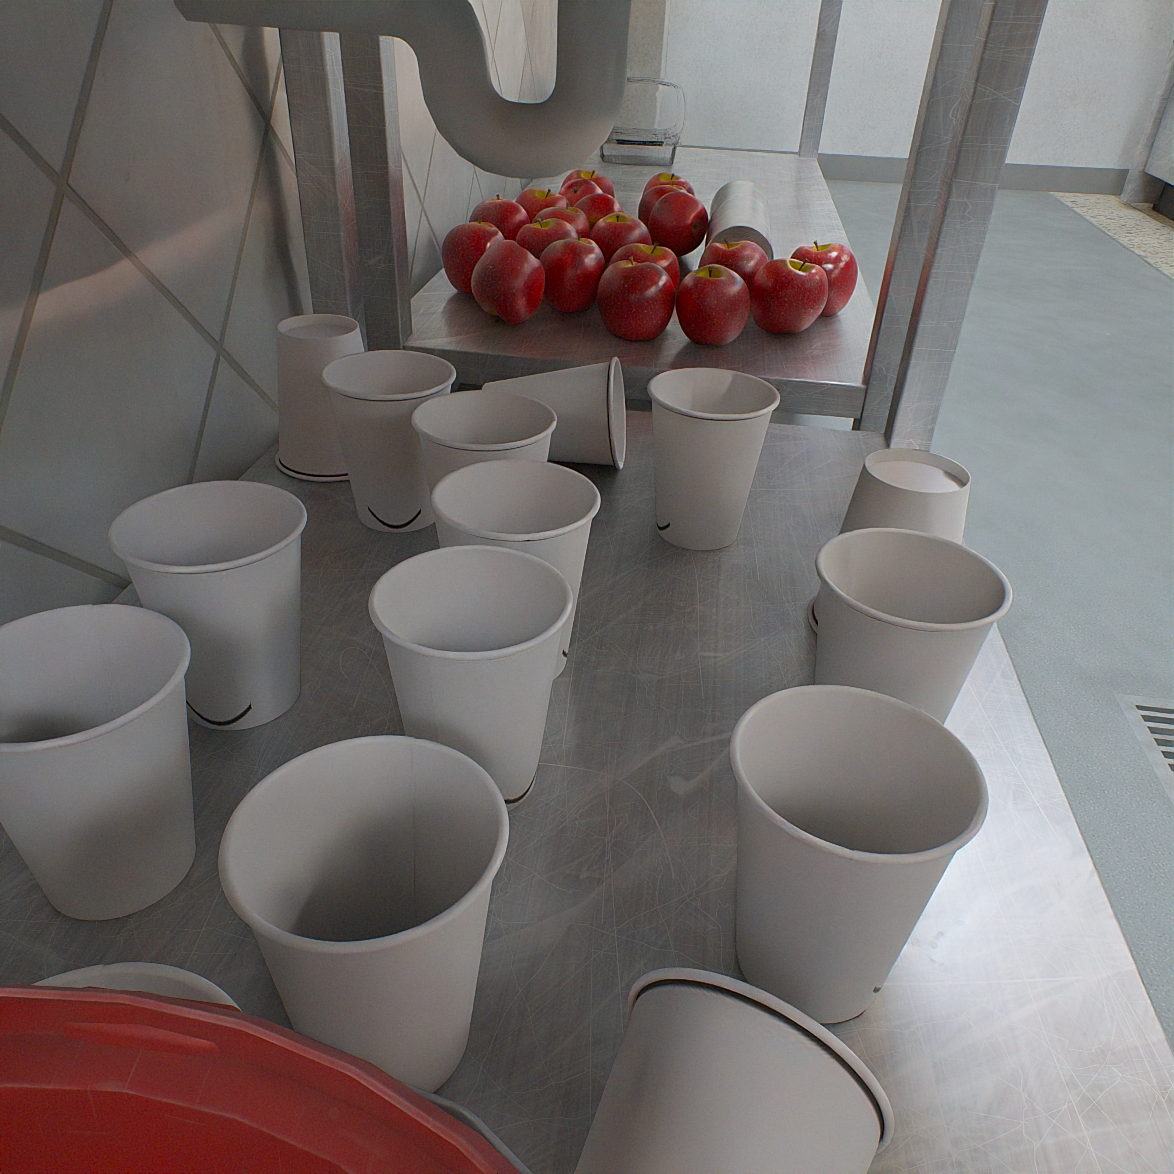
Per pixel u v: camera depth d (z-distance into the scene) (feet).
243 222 2.524
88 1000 0.442
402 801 1.167
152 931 1.318
